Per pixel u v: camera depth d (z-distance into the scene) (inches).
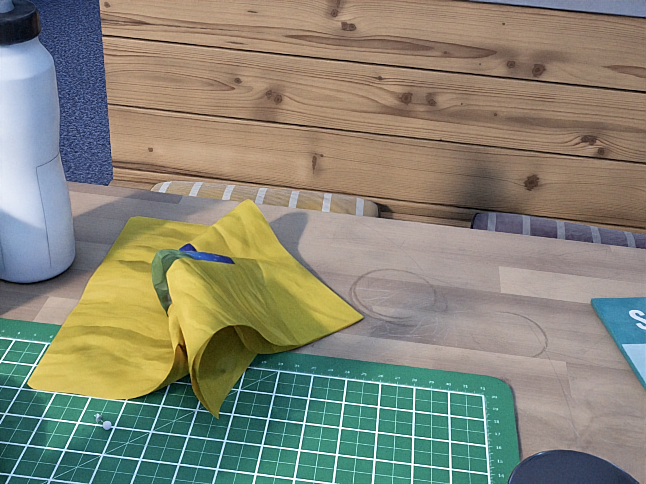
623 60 49.66
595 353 27.33
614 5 47.63
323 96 53.07
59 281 28.72
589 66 50.08
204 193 53.07
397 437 23.54
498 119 52.48
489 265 31.17
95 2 142.43
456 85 51.66
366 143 54.41
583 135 52.37
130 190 34.04
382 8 49.74
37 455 22.21
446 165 54.54
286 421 23.79
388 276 30.18
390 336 27.38
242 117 54.49
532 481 12.99
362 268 30.50
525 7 48.74
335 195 54.41
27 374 24.71
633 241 51.54
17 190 26.62
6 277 28.26
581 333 28.15
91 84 114.39
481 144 53.51
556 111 51.77
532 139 52.91
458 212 56.23
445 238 32.53
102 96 111.42
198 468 22.18
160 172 57.58
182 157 56.55
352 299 28.91
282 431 23.46
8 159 25.99
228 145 55.67
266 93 53.43
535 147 53.16
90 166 95.60
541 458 13.40
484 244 32.35
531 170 54.02
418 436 23.63
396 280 30.01
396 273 30.37
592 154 52.96
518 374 26.24
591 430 24.42
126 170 57.61
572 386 25.94
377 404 24.58
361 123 53.72
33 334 26.20
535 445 23.79
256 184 57.04
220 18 51.24
